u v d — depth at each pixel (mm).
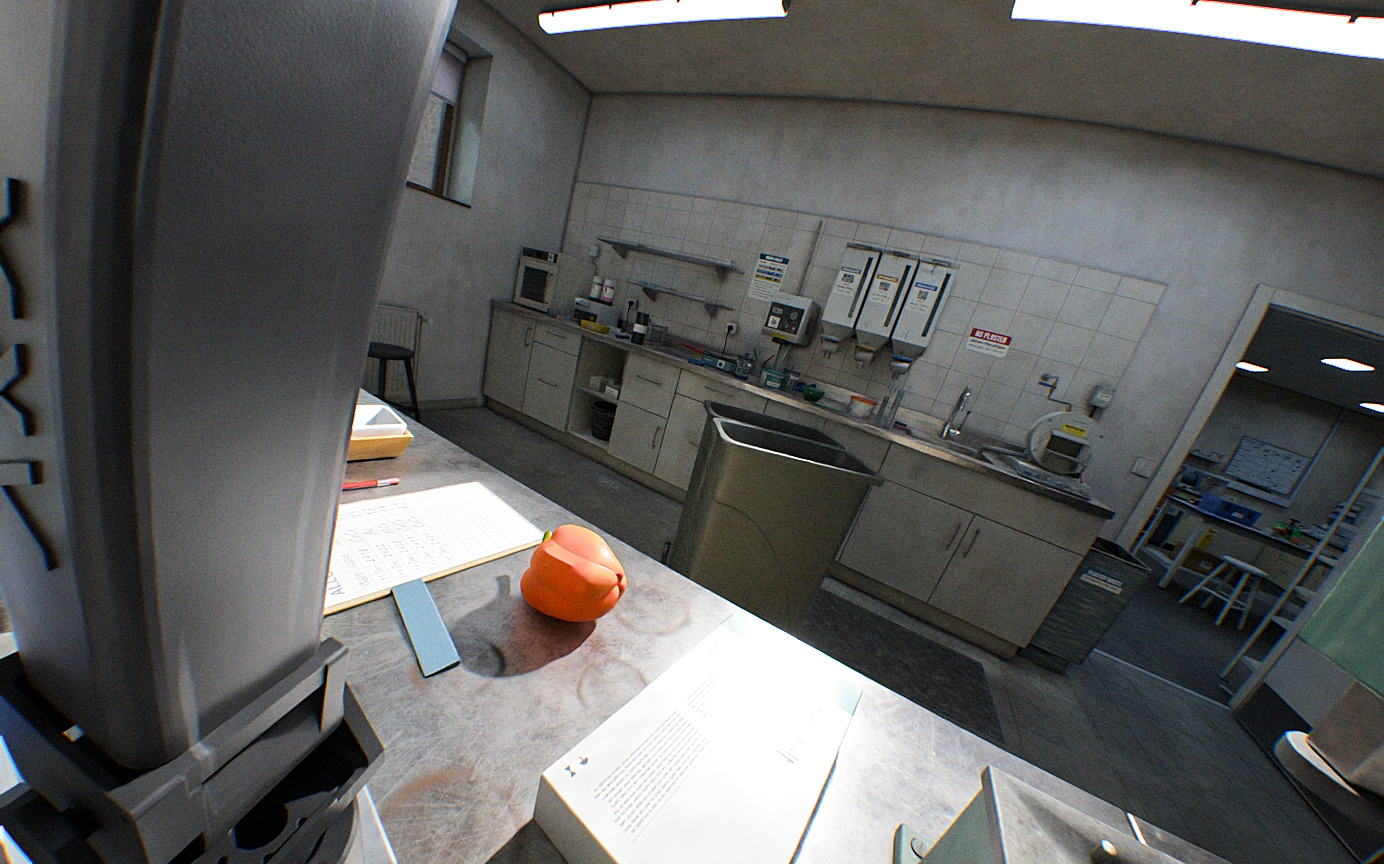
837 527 1259
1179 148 1798
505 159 2889
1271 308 1743
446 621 331
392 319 2572
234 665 93
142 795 77
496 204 2969
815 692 310
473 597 363
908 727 351
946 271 2129
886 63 2033
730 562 1290
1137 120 1798
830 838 249
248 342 66
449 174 2871
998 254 2232
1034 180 2104
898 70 2056
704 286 3074
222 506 75
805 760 253
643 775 220
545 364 3099
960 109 2200
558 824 204
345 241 74
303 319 74
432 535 421
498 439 2974
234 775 106
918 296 2208
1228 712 2002
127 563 63
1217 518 3471
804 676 323
